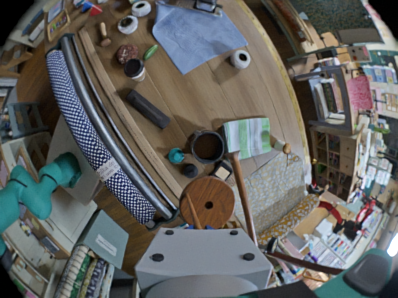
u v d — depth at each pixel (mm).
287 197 760
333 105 1324
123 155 457
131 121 464
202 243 73
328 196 2062
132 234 1607
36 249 403
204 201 332
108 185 393
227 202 341
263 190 689
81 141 335
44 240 479
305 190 797
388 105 1089
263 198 707
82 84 344
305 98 1591
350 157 1122
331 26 495
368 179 1582
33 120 864
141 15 333
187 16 382
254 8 1071
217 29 423
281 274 2157
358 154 1007
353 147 1025
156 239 74
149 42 394
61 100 278
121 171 433
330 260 1811
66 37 239
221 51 458
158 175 548
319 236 2664
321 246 2357
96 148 364
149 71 431
